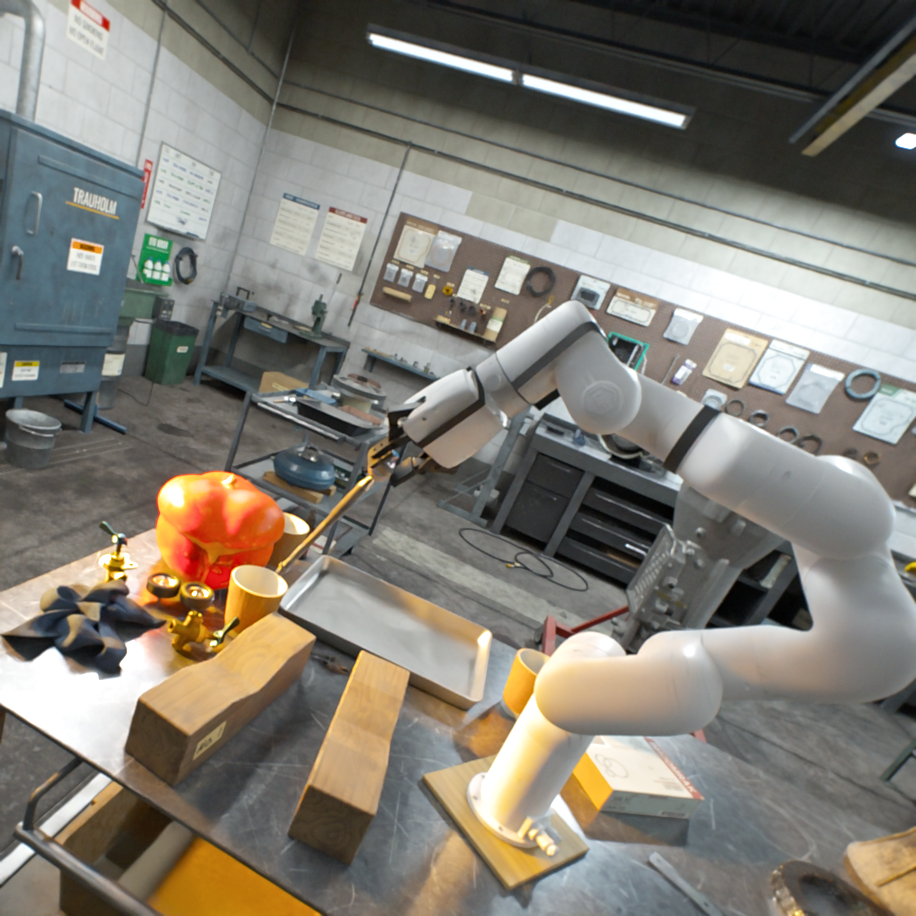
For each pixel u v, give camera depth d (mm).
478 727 1096
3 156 2776
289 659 947
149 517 3300
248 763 844
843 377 4864
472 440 760
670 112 4062
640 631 2752
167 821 1442
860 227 4641
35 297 3186
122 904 712
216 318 6661
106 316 3719
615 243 5211
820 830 1164
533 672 1204
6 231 2877
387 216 5805
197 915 1269
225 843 721
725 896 919
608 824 976
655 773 1060
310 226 6076
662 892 883
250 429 5471
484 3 5133
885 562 670
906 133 3459
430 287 5750
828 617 626
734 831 1070
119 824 1346
